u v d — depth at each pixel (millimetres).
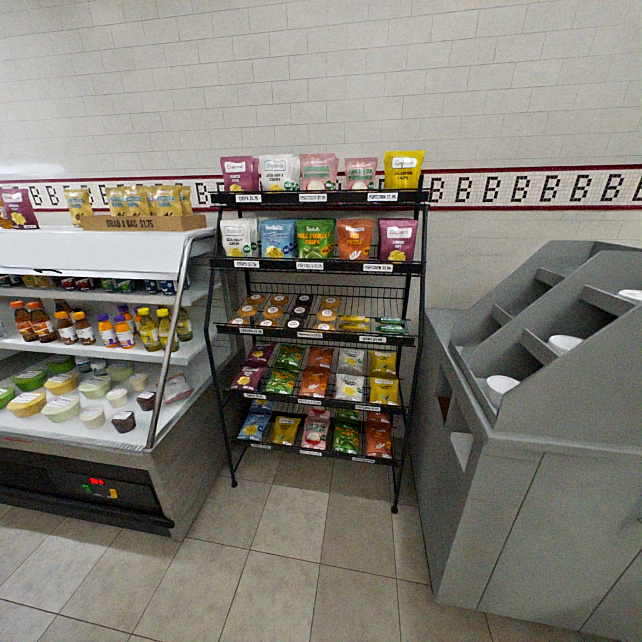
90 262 1138
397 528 1255
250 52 1103
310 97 1128
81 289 1240
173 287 1175
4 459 1119
